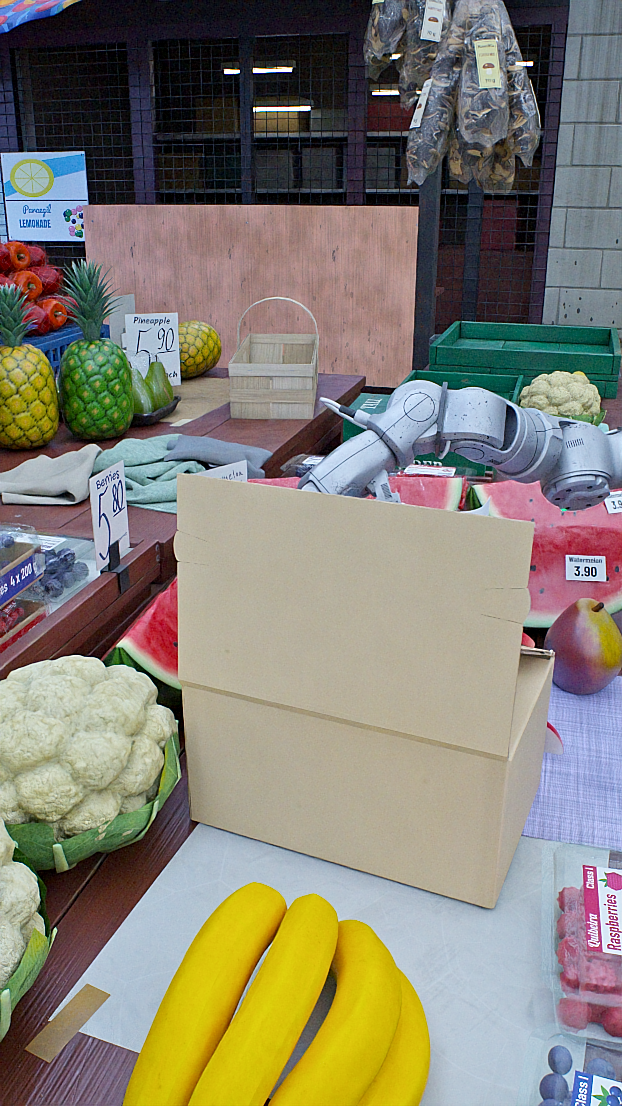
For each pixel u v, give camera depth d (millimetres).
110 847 652
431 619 574
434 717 590
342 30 4732
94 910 628
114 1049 525
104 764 612
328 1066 442
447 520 553
